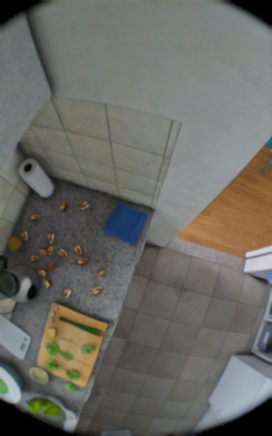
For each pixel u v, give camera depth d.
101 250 0.903
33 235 0.915
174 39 0.218
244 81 0.241
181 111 0.365
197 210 0.798
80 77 0.346
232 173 0.490
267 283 1.704
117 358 1.511
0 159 0.311
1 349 0.726
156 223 1.168
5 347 0.719
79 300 0.835
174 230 1.180
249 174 2.047
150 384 1.421
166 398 1.360
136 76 0.314
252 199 1.961
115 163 0.665
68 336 0.763
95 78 0.342
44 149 0.724
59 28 0.226
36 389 0.666
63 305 0.826
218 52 0.212
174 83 0.305
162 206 0.889
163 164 0.577
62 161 0.783
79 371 0.709
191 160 0.510
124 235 0.907
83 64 0.310
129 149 0.561
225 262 1.775
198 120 0.371
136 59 0.276
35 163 0.769
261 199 1.963
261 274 1.636
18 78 0.261
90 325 0.784
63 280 0.859
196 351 1.527
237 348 1.514
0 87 0.232
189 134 0.421
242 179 2.025
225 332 1.575
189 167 0.543
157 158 0.558
